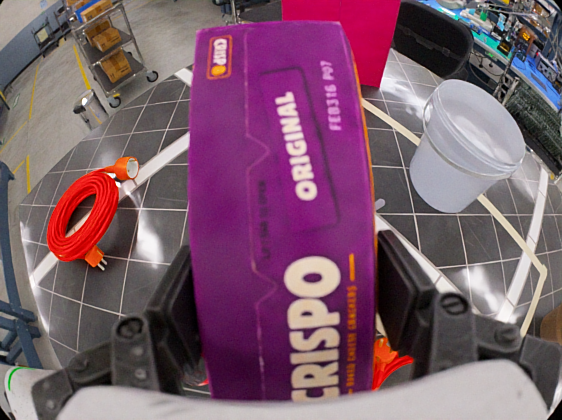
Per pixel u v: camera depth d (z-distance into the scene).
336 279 0.082
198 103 0.088
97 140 0.609
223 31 0.091
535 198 0.470
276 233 0.083
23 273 1.322
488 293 0.382
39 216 0.505
